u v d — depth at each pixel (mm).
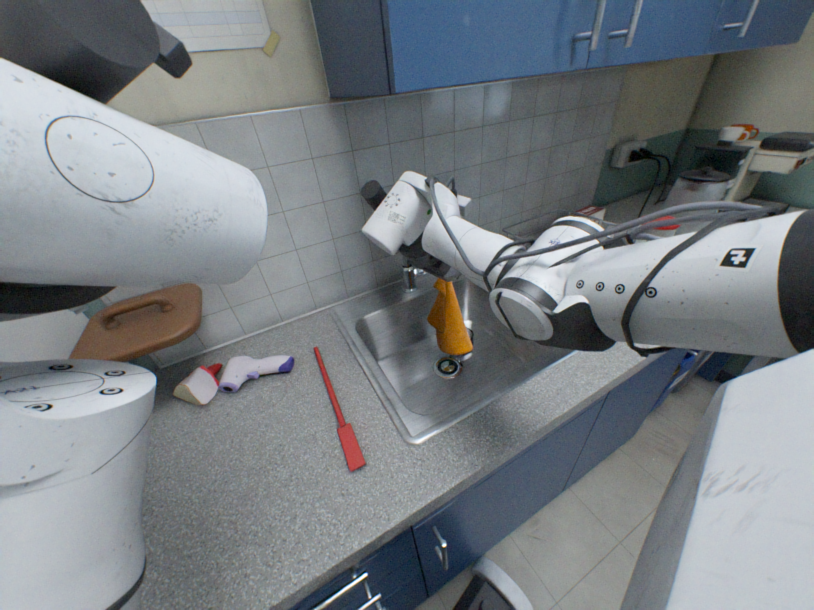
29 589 105
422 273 934
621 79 1040
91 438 110
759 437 72
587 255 301
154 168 110
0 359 418
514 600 893
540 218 1188
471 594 905
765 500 60
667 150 1392
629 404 969
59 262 103
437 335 834
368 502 480
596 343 288
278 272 799
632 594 111
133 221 108
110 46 102
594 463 1169
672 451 1367
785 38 828
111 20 103
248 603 396
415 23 401
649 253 239
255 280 781
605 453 1177
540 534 1169
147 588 418
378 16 400
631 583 130
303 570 419
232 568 428
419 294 930
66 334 554
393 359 960
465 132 860
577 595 1025
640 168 1360
